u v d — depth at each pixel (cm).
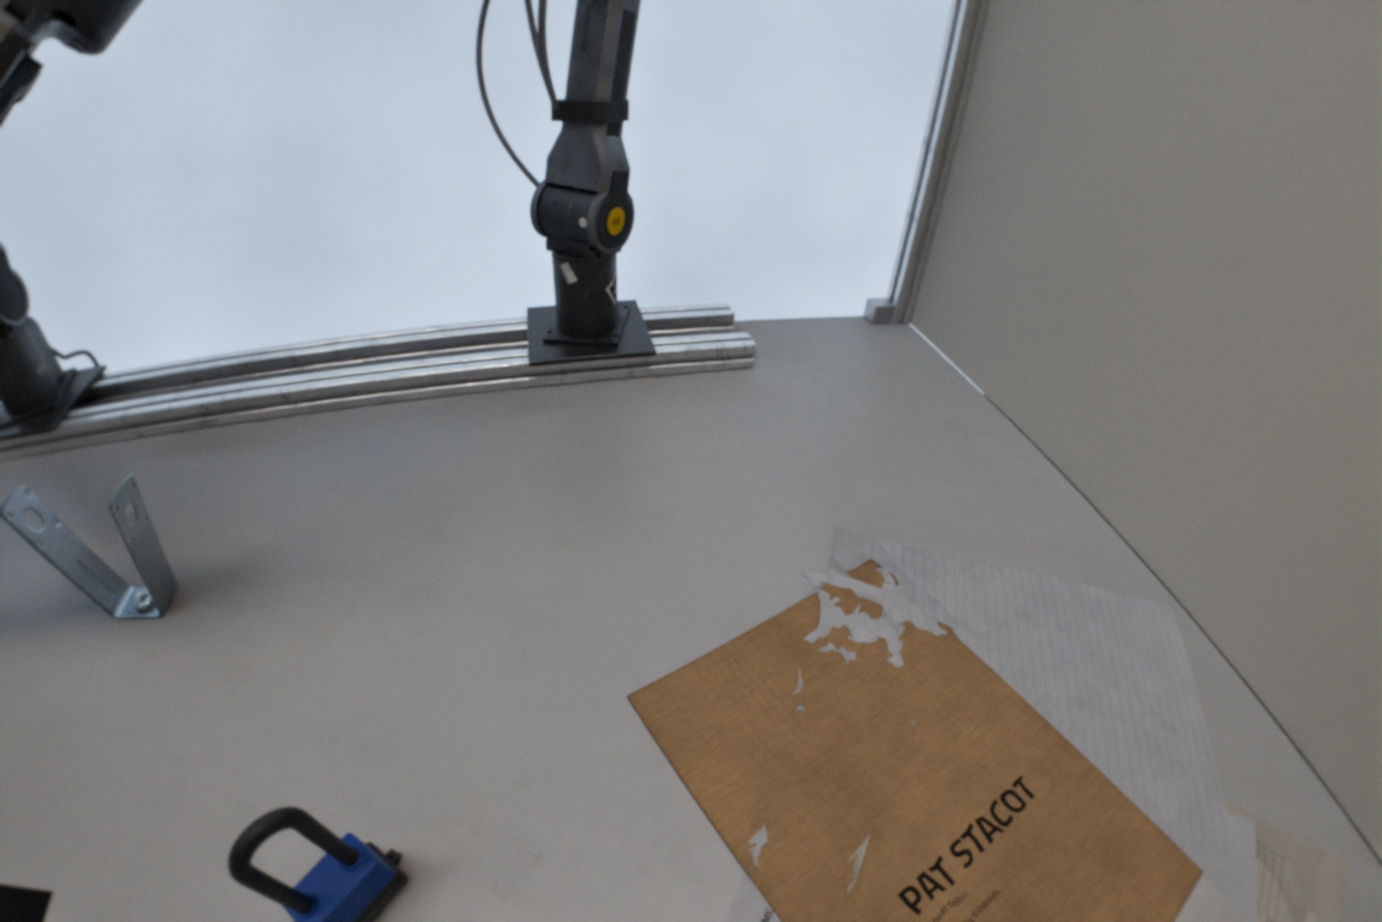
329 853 21.1
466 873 26.5
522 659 36.5
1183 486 41.5
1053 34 44.9
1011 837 28.6
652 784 31.1
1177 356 40.6
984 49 53.7
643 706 34.2
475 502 46.8
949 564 44.4
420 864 26.5
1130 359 45.1
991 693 35.6
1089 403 50.2
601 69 45.6
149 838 24.6
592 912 25.8
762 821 29.4
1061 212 49.5
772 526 46.8
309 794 28.3
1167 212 38.9
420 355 61.8
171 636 34.4
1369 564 27.6
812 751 32.5
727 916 26.0
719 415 57.8
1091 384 49.7
